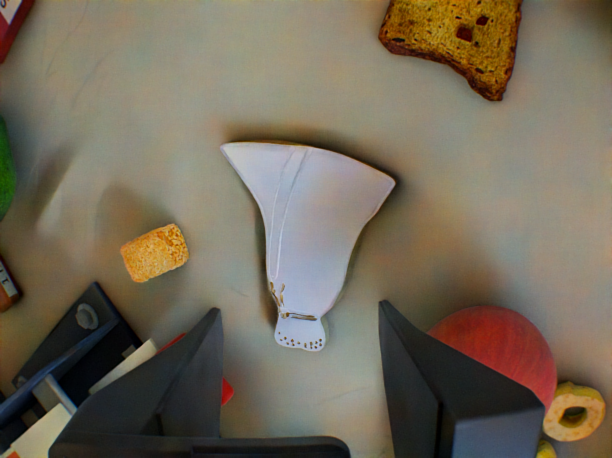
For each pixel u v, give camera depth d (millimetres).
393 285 260
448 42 207
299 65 243
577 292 226
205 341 147
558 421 235
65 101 303
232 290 297
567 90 201
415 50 212
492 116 218
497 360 190
